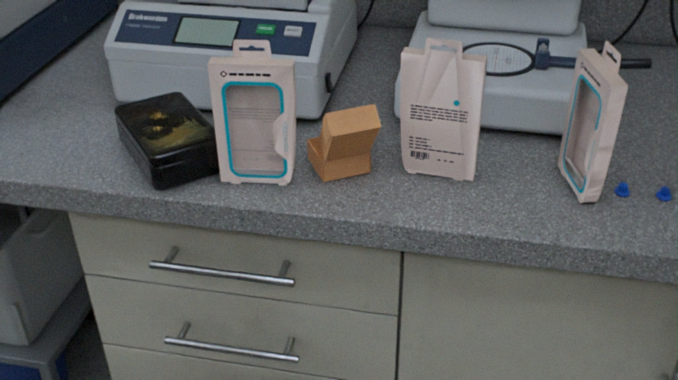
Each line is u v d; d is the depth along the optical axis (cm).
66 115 112.8
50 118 112.0
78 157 102.8
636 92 117.2
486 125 105.8
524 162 100.7
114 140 106.5
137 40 108.6
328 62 110.1
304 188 96.1
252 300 107.1
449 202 93.2
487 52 111.9
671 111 112.1
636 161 100.7
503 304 98.2
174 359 117.8
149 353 118.2
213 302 108.9
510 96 102.5
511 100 102.8
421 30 119.2
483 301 98.6
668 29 130.0
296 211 92.0
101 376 189.5
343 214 91.4
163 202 94.9
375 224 90.1
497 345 102.4
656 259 84.8
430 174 98.5
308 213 91.6
